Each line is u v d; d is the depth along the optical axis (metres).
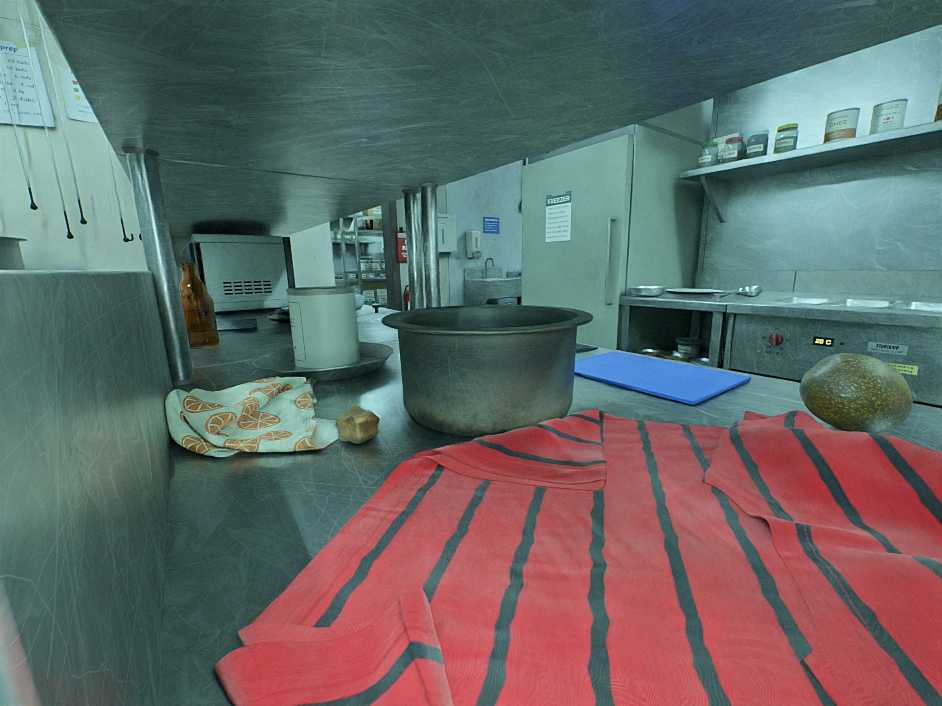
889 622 0.176
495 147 0.546
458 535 0.245
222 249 1.448
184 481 0.318
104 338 0.167
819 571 0.207
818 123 1.901
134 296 0.299
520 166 4.120
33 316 0.093
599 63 0.322
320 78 0.338
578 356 0.723
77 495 0.102
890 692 0.149
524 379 0.369
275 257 1.554
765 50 0.306
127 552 0.143
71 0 0.236
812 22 0.271
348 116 0.424
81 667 0.086
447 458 0.322
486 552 0.230
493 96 0.381
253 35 0.274
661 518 0.258
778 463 0.301
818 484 0.274
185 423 0.397
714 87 0.370
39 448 0.084
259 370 0.663
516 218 4.196
